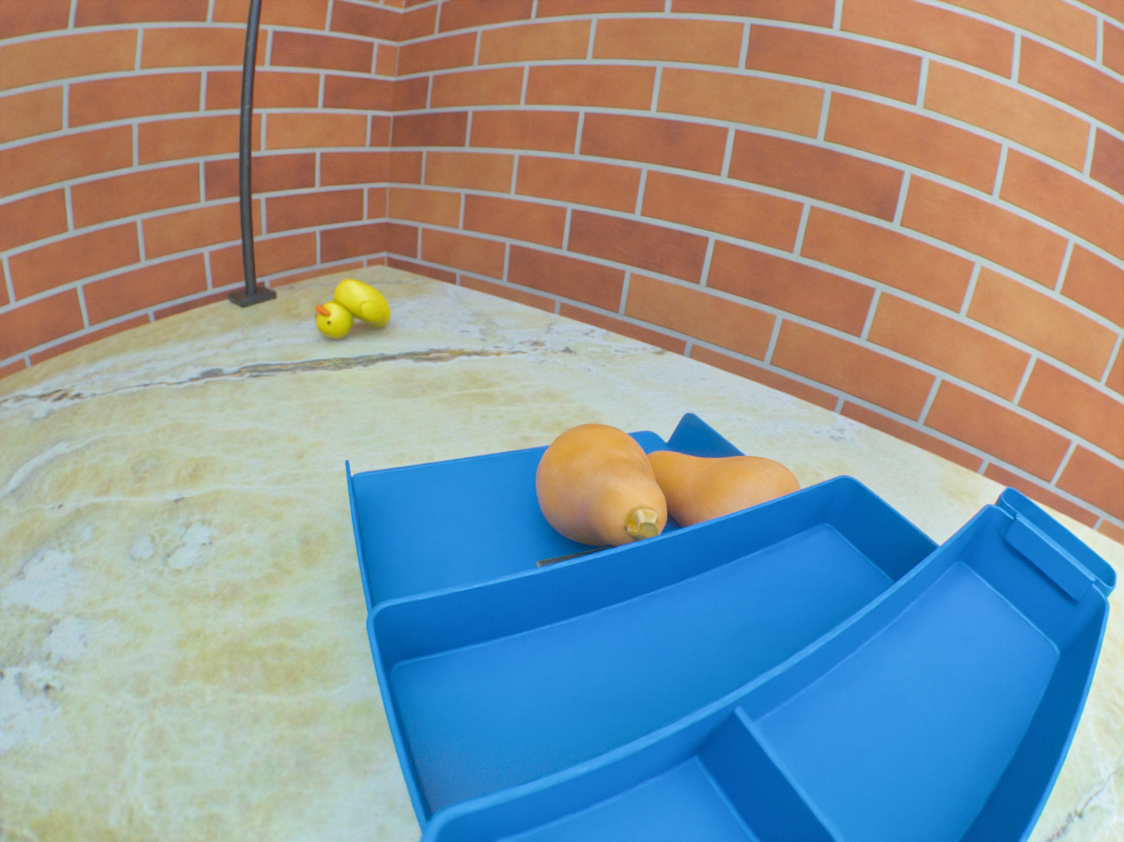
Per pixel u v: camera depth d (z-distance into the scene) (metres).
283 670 0.178
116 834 0.084
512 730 0.134
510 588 0.154
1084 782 0.111
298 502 0.276
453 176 0.783
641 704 0.147
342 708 0.169
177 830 0.099
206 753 0.132
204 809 0.111
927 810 0.078
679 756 0.093
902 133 0.404
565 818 0.085
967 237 0.405
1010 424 0.438
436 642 0.153
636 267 0.666
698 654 0.168
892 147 0.418
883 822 0.078
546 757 0.127
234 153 0.590
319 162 0.731
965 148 0.366
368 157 0.813
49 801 0.077
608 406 0.440
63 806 0.080
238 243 0.668
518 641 0.166
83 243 0.436
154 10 0.353
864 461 0.408
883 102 0.401
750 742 0.084
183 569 0.209
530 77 0.631
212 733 0.140
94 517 0.218
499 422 0.393
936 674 0.119
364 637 0.204
